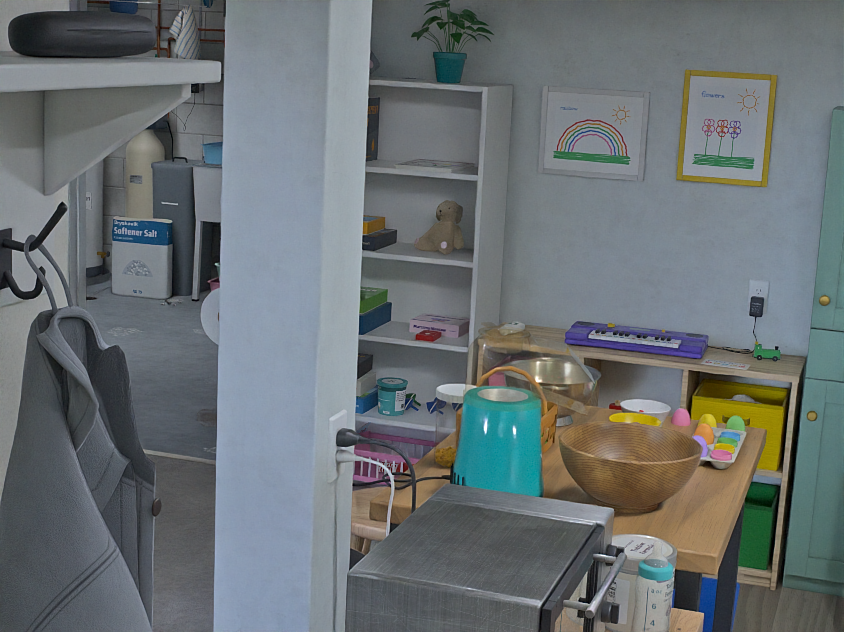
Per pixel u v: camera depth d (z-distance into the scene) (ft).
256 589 7.847
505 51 16.508
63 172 4.517
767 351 15.621
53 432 4.263
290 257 7.422
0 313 4.504
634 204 16.335
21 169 4.425
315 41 7.165
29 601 4.277
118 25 4.054
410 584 5.839
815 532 15.242
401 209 17.152
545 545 6.347
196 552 15.765
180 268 30.127
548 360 10.483
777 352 15.609
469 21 16.019
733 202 15.965
